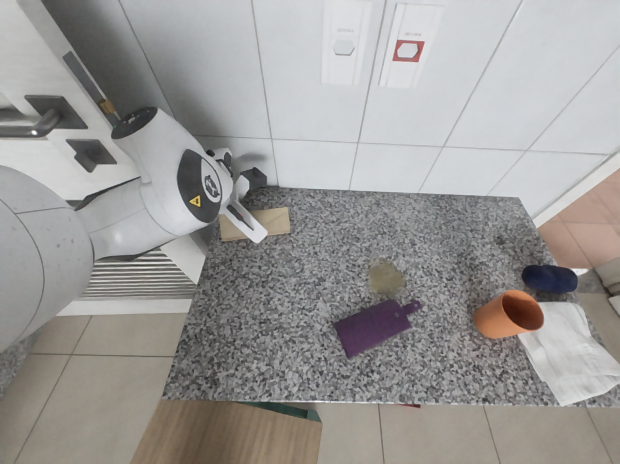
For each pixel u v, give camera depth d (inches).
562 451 38.63
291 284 21.32
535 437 39.47
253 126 21.46
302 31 15.80
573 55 16.68
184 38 16.21
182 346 18.26
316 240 23.94
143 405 39.64
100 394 40.21
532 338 19.51
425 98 19.23
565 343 19.36
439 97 19.15
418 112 20.18
